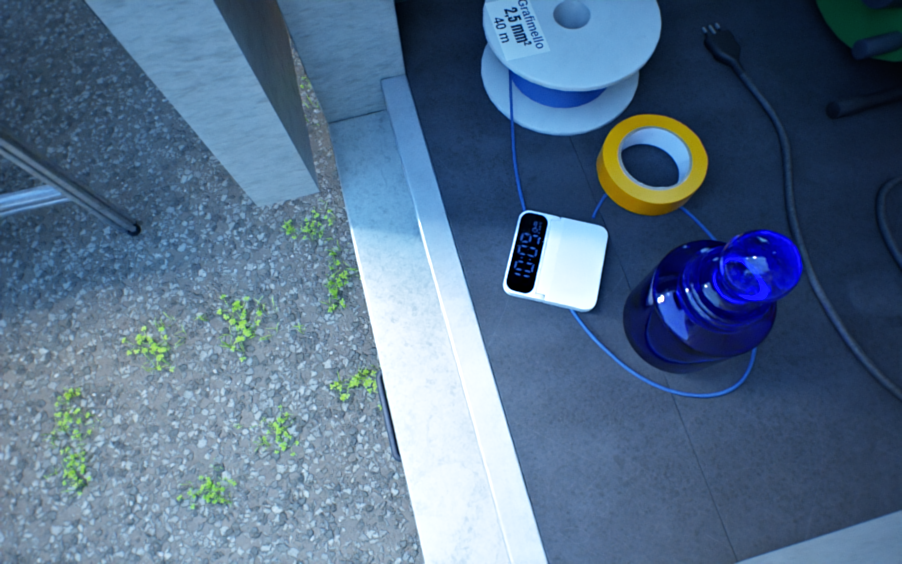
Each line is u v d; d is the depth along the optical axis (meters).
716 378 0.540
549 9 0.589
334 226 1.220
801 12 0.695
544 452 0.520
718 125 0.639
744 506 0.500
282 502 1.027
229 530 1.012
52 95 1.359
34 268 1.200
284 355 1.122
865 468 0.508
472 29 0.695
